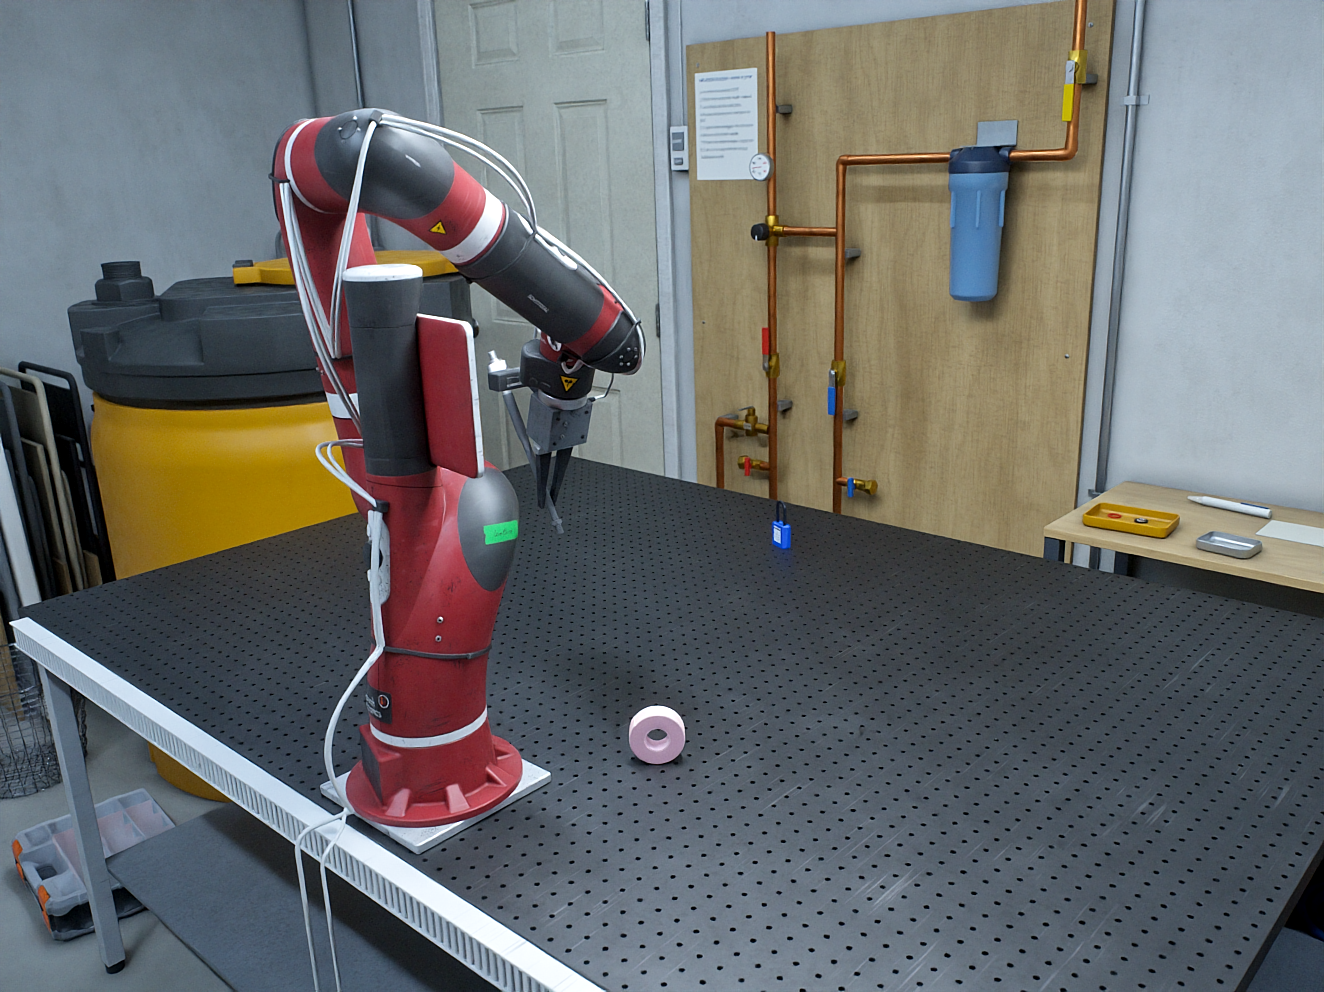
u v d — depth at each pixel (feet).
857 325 8.954
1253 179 6.859
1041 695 5.085
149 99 12.030
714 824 4.195
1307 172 6.658
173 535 8.459
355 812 4.320
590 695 5.233
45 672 6.571
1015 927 3.590
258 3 12.705
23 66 11.111
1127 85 7.218
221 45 12.486
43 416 10.405
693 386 10.381
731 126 9.318
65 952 7.431
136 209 12.131
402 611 4.096
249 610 6.379
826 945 3.538
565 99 10.611
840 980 3.387
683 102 9.673
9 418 10.225
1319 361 6.853
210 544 8.407
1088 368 7.832
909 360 8.710
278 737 4.947
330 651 5.804
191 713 5.193
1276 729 4.726
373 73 12.507
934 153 7.922
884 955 3.486
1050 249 7.752
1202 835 4.028
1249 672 5.234
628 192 10.352
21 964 7.332
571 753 4.730
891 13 8.191
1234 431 7.280
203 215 12.671
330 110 13.231
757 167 8.802
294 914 6.541
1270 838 3.997
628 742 4.802
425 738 4.193
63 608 6.503
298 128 4.091
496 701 5.206
